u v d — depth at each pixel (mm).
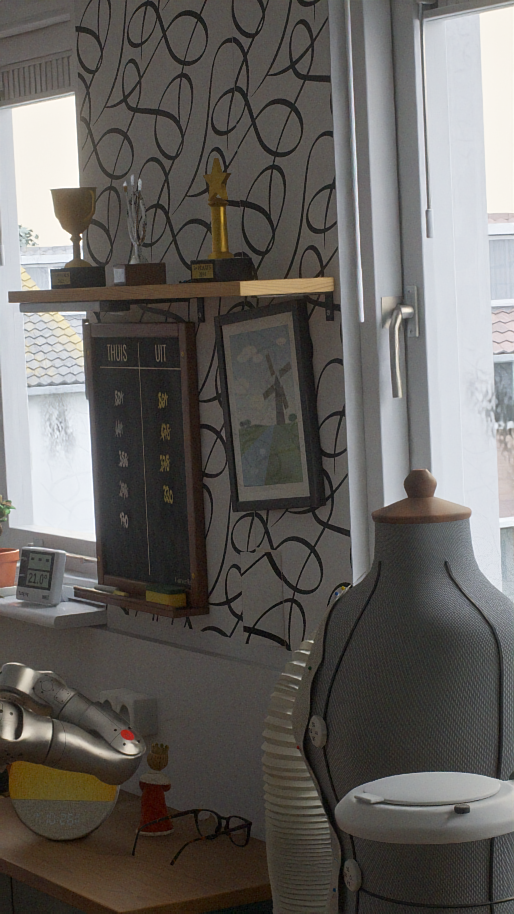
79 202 3823
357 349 3349
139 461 3881
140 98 3803
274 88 3440
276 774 3019
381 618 2538
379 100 3296
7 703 3333
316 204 3365
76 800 3627
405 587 2540
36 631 4268
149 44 3762
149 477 3854
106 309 3632
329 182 3331
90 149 3972
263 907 3339
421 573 2543
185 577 3773
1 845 3626
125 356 3895
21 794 3654
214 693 3701
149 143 3788
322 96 3329
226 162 3578
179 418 3749
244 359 3541
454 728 2451
